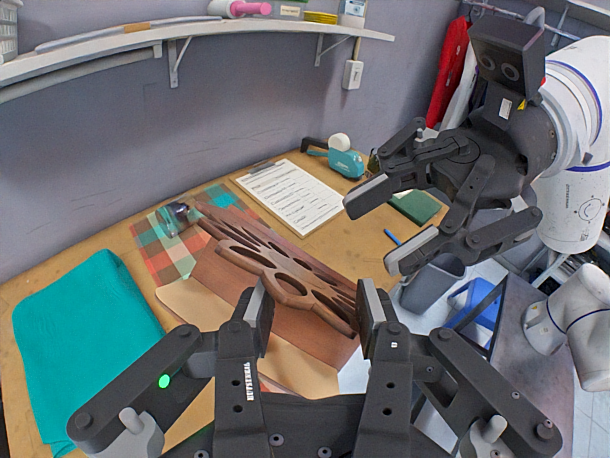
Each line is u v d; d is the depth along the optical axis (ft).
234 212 0.832
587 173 0.586
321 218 2.422
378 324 0.321
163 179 2.281
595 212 0.640
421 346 0.283
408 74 4.260
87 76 1.297
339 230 2.361
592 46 0.456
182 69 1.804
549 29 2.534
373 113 4.202
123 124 1.711
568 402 1.504
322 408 0.200
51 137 1.314
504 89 0.436
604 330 1.199
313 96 3.043
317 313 0.378
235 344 0.276
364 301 0.366
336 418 0.188
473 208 0.507
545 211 0.831
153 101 1.793
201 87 2.027
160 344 0.261
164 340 0.269
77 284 1.444
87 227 1.895
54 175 1.460
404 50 3.733
